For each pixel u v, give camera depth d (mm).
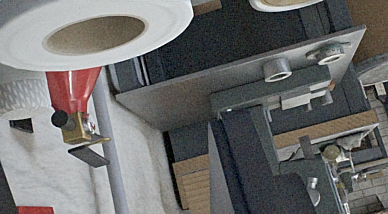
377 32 2051
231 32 1794
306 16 1664
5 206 95
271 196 80
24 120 732
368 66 2061
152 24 440
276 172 1363
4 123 682
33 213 685
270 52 1193
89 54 472
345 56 1360
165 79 1791
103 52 475
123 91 1232
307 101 1458
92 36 474
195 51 1798
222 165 87
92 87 726
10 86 496
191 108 1488
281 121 1713
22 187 683
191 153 1732
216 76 1240
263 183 82
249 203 79
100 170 1014
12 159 677
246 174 83
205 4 1561
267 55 1193
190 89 1293
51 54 447
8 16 371
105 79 1240
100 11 388
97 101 959
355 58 2114
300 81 1349
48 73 688
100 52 474
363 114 1671
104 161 767
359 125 1666
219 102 1366
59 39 455
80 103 707
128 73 1239
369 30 2067
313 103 1710
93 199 931
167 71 1797
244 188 81
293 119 1709
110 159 935
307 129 1685
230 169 86
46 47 430
